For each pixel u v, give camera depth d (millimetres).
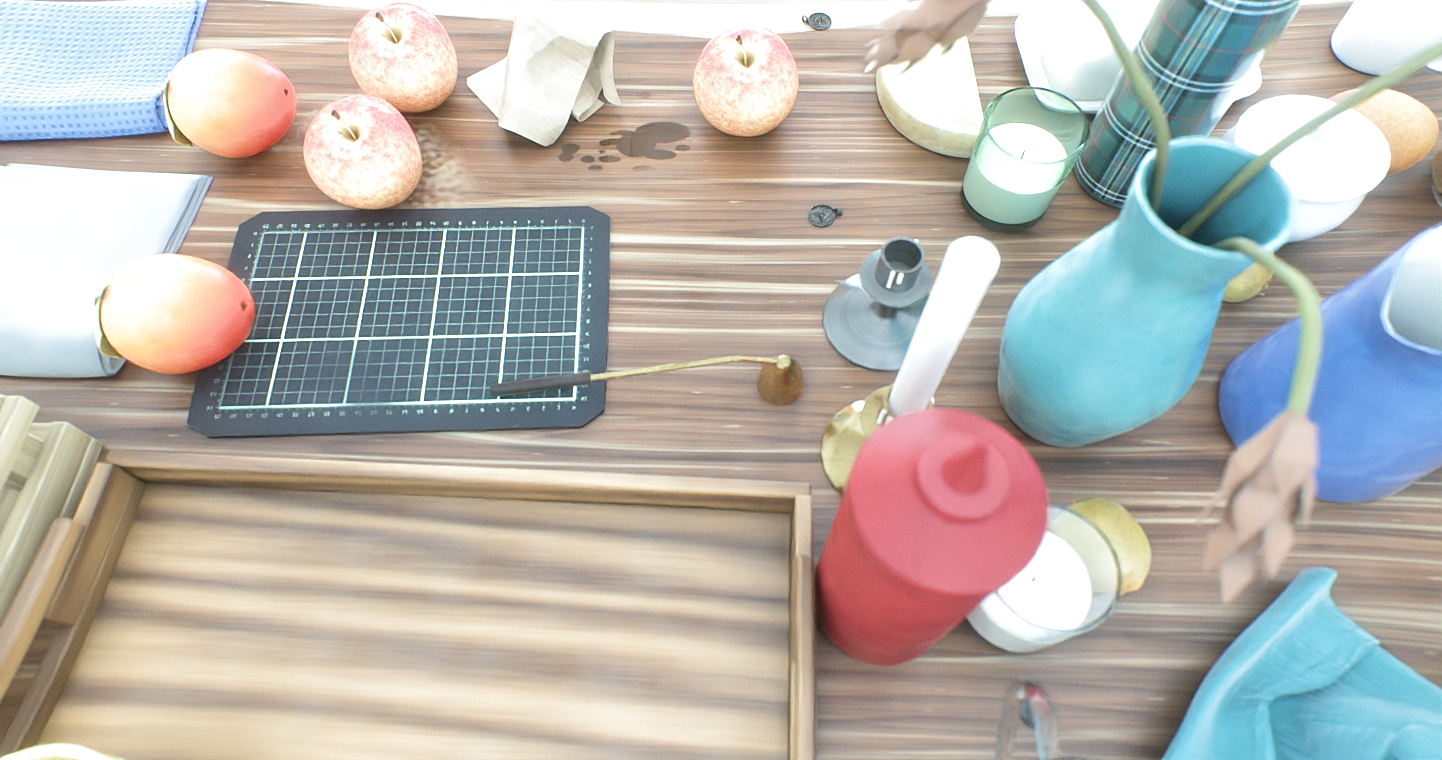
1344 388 488
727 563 534
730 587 528
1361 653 505
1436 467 515
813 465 571
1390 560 537
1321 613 513
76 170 690
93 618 529
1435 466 511
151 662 516
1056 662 513
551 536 544
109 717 503
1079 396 491
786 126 704
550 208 667
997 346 608
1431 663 512
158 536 550
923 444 362
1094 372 476
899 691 507
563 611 523
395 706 502
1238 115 698
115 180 681
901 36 442
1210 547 349
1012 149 627
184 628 524
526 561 538
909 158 686
